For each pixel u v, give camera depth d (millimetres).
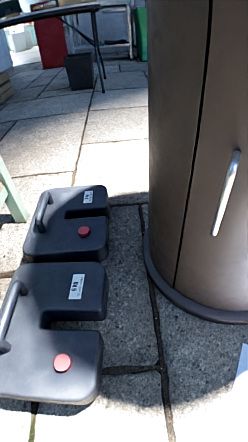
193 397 460
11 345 467
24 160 1247
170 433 418
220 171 309
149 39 312
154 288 656
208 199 350
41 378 420
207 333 556
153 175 457
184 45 245
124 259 731
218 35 209
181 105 296
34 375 424
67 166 1163
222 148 286
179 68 268
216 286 484
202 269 468
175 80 284
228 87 236
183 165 350
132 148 1257
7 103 2169
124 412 449
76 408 458
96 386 423
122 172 1091
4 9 1684
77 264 610
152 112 379
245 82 223
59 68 3419
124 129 1446
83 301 534
